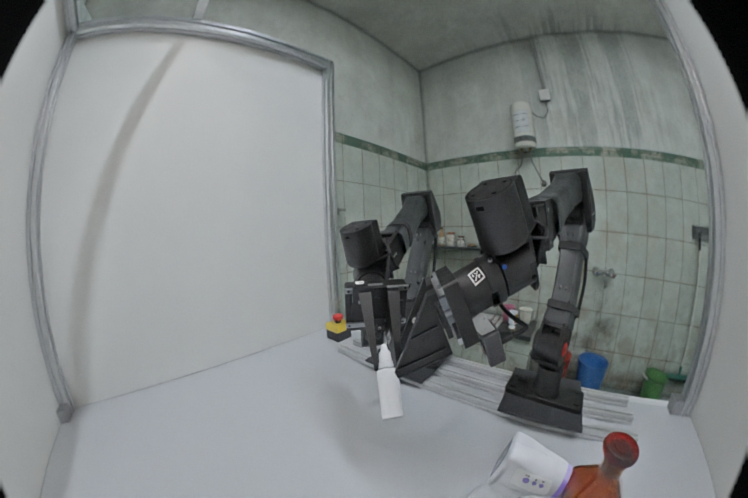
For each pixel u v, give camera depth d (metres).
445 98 2.117
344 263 1.741
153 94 0.410
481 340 0.287
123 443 0.281
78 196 0.302
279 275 0.823
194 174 0.566
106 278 0.399
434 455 0.361
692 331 0.680
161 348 0.532
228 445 0.371
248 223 0.719
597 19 0.689
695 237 0.620
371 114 1.798
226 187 0.648
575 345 1.586
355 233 0.400
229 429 0.414
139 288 0.478
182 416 0.421
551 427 0.346
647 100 0.714
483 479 0.293
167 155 0.493
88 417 0.290
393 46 1.831
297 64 0.749
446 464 0.338
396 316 0.346
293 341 0.868
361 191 1.795
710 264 0.135
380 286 0.360
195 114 0.528
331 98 0.852
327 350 0.794
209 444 0.362
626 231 1.162
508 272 0.248
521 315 1.825
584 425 0.304
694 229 0.619
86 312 0.350
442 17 1.372
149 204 0.478
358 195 1.777
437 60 2.007
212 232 0.634
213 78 0.538
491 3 1.082
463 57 1.852
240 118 0.639
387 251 0.455
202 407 0.466
